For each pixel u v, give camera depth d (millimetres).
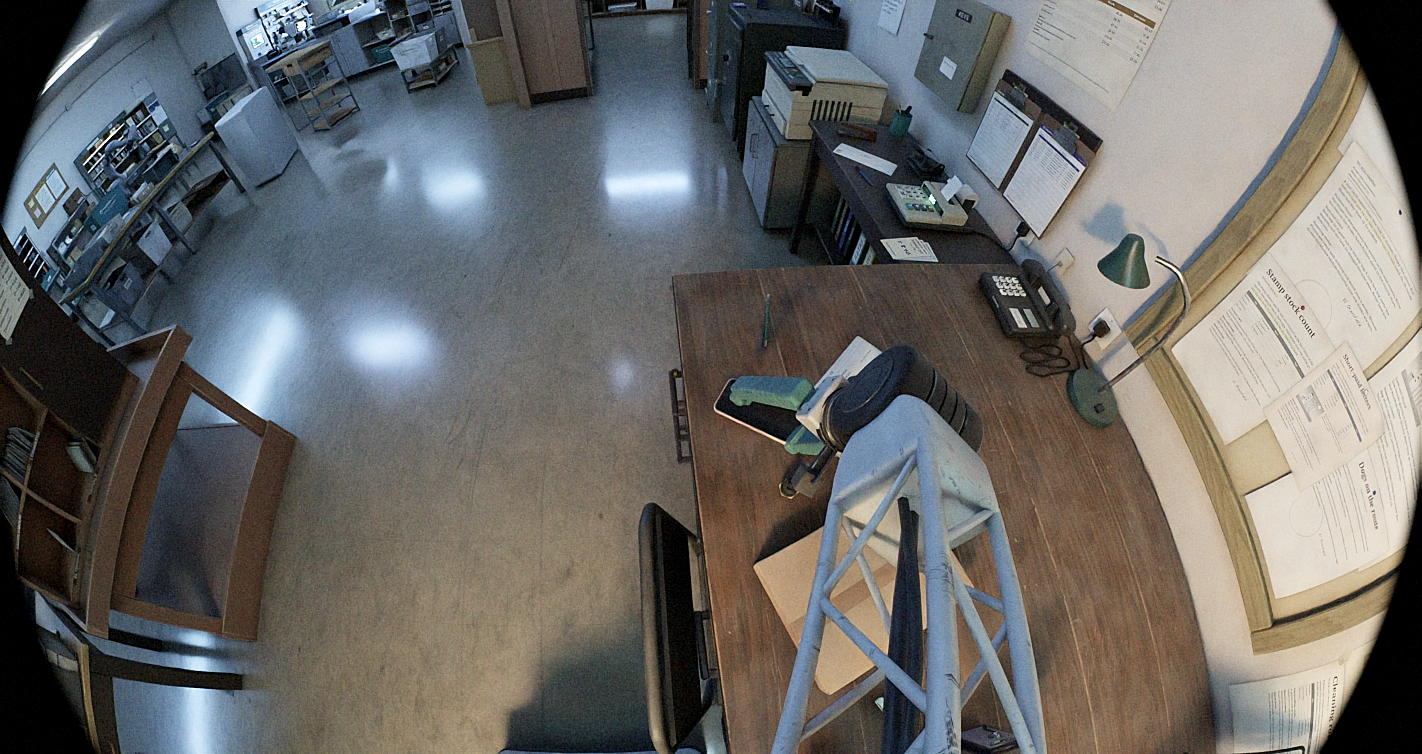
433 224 2320
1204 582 521
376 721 936
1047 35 795
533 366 1755
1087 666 504
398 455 1496
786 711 129
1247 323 449
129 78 2056
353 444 1505
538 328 1868
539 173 2603
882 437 232
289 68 2772
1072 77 770
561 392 1690
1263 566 373
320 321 1883
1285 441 362
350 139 3244
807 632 160
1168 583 563
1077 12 666
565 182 2531
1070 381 835
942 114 1380
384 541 1300
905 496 210
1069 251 944
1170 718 400
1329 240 235
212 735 676
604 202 2401
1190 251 576
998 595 598
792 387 461
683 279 979
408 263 2124
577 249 2165
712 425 778
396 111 3535
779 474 729
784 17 1976
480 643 1148
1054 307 865
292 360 1732
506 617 1206
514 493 1449
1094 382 816
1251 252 420
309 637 1048
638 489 1482
